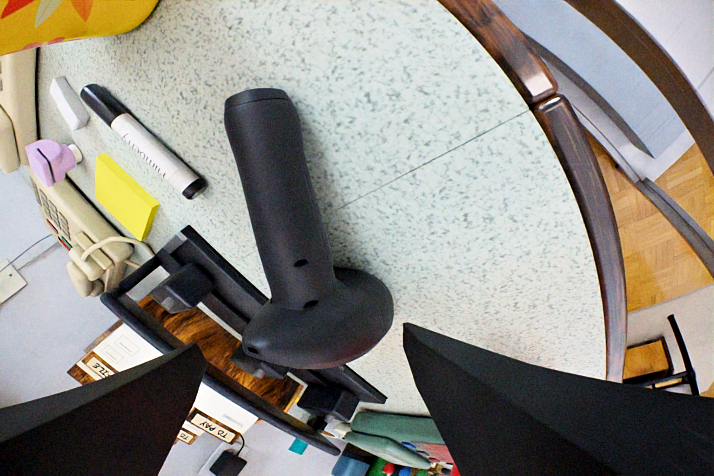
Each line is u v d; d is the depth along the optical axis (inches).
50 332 15.56
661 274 18.46
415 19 2.79
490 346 5.89
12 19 2.14
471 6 2.29
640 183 13.80
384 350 8.22
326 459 22.70
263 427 21.27
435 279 5.53
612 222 2.83
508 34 2.30
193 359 2.92
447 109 3.45
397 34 3.06
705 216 11.21
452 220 4.53
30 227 17.36
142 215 9.22
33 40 2.93
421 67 3.23
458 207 4.33
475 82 2.98
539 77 2.44
